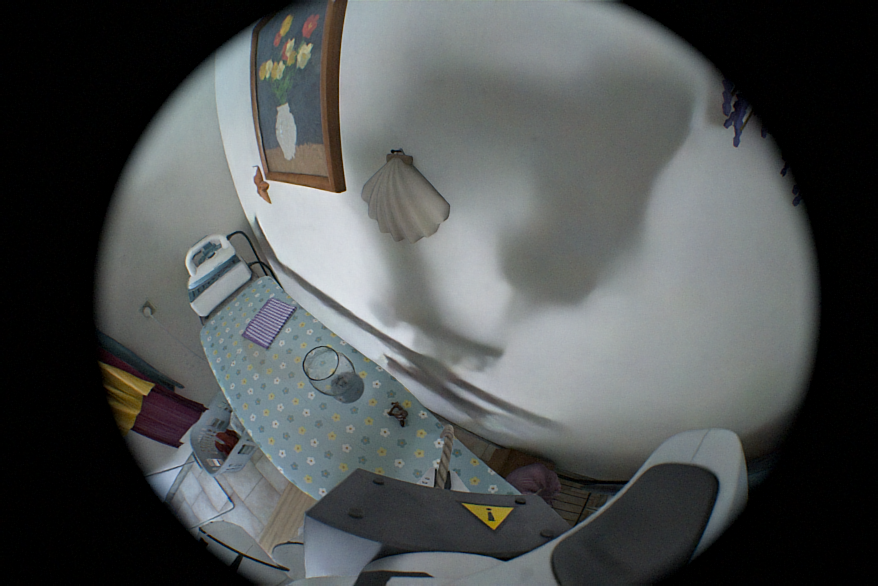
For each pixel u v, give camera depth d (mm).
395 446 385
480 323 339
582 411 376
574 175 139
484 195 193
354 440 377
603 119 94
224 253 508
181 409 411
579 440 500
